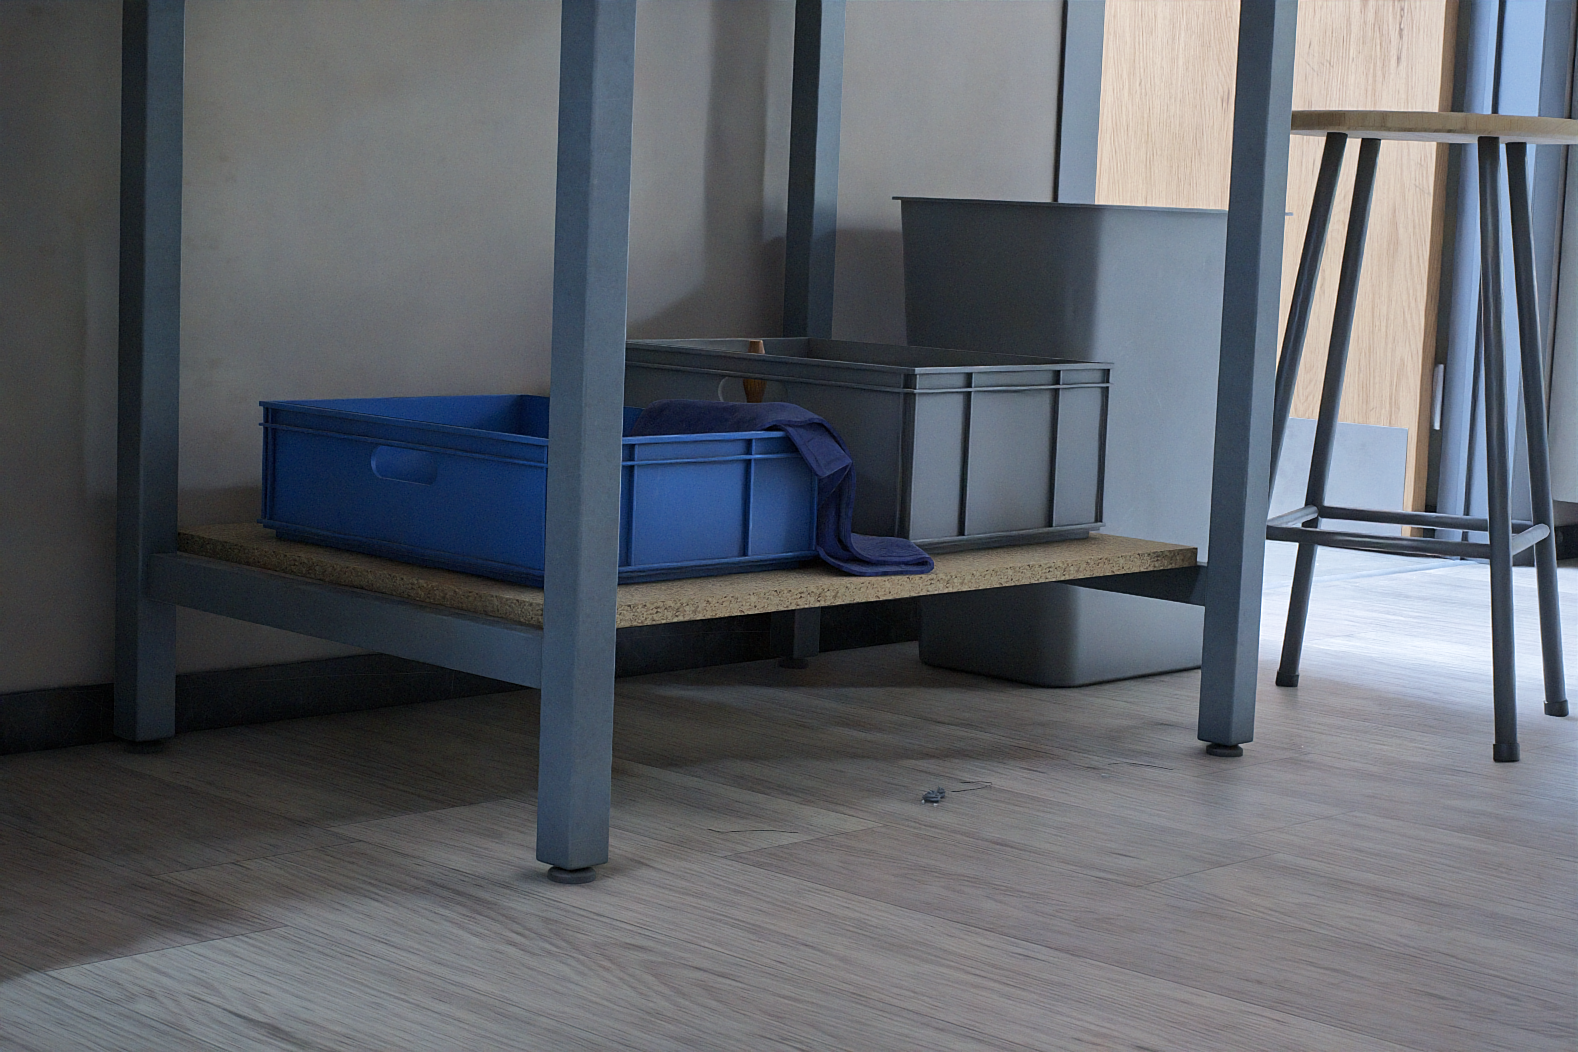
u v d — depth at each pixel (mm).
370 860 2121
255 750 2512
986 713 2844
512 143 2784
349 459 2365
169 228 2429
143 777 2381
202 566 2392
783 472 2358
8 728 2445
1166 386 3038
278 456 2437
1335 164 2784
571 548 2040
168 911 1951
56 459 2457
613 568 2060
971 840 2270
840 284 3145
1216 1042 1741
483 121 2755
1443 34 4226
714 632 3054
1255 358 2611
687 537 2286
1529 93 4182
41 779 2357
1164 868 2200
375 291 2684
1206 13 4510
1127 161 4631
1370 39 4310
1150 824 2357
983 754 2630
